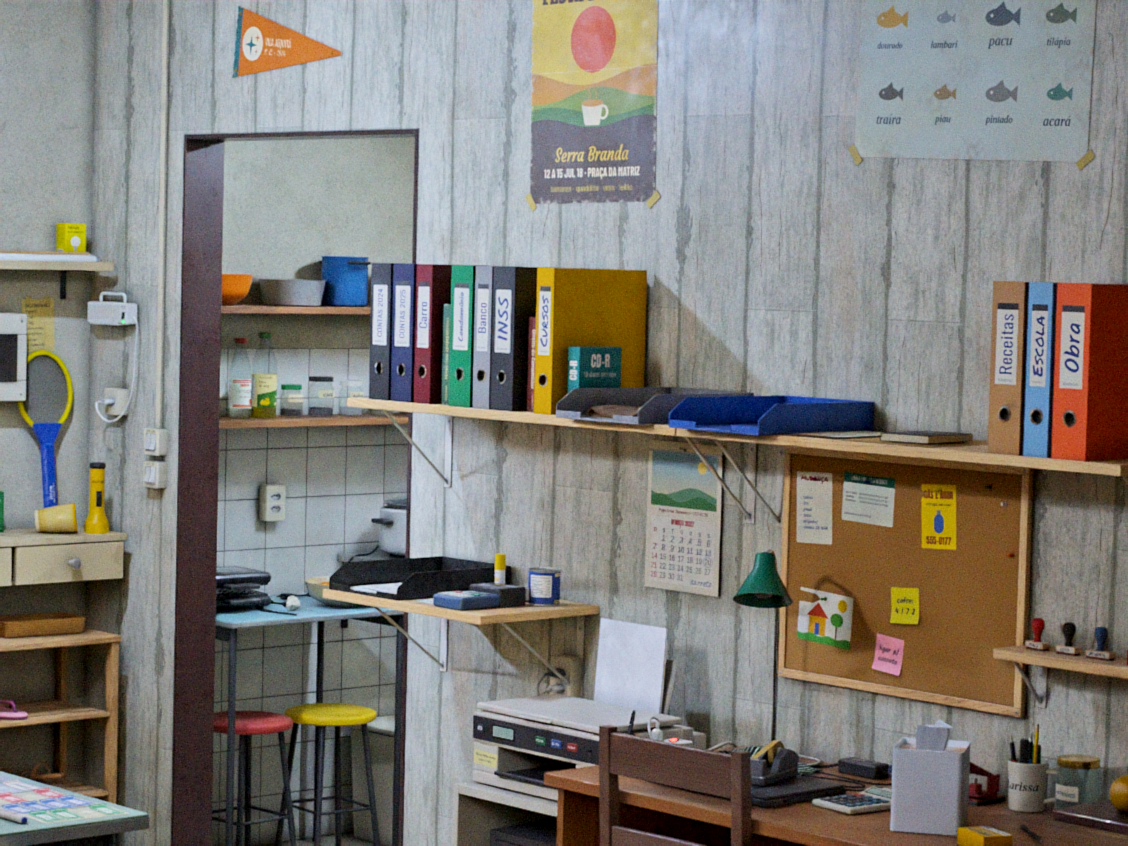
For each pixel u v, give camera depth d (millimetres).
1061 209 5500
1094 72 5436
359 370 8697
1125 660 5357
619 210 6417
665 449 6311
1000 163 5609
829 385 5956
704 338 6226
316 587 8208
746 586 5726
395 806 8326
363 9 7088
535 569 6487
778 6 6043
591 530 6507
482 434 6783
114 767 7832
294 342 8523
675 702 6315
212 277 7743
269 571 8511
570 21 6524
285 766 8129
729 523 6180
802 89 5996
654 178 6330
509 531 6718
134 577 7890
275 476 8505
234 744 7913
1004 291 5238
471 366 6362
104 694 8013
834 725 5964
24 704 7906
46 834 4927
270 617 7985
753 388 6119
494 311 6298
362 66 7095
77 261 7799
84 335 8021
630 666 6220
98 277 7994
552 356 6160
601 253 6464
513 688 6718
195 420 7734
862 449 5492
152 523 7819
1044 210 5531
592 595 6509
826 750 5983
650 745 5451
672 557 6299
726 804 5455
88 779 8082
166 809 7796
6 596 7900
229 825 7919
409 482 6984
